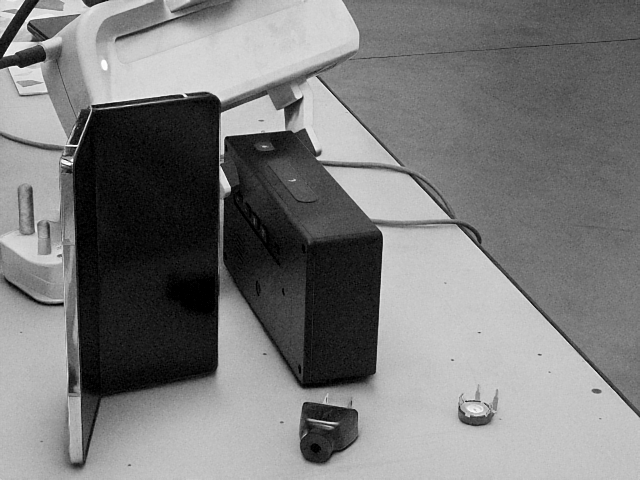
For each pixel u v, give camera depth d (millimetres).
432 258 960
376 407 798
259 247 858
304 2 938
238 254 901
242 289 901
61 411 785
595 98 3941
